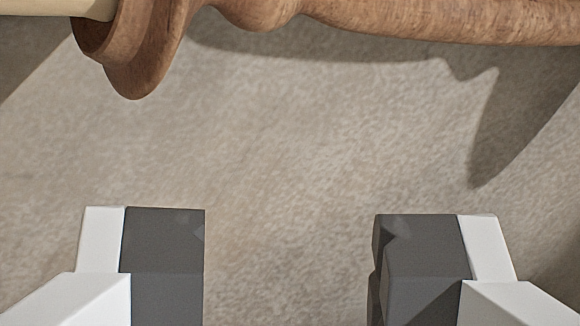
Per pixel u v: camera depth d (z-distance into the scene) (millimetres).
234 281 343
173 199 318
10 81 280
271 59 304
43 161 296
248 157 319
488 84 336
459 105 337
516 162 358
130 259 166
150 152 306
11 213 301
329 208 341
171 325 167
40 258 313
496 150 352
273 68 305
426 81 327
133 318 167
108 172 305
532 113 349
